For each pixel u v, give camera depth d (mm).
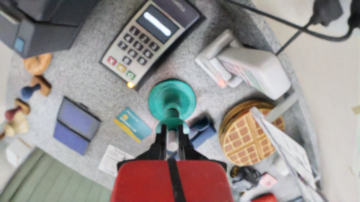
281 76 118
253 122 307
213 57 229
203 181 114
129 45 201
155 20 181
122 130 341
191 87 293
